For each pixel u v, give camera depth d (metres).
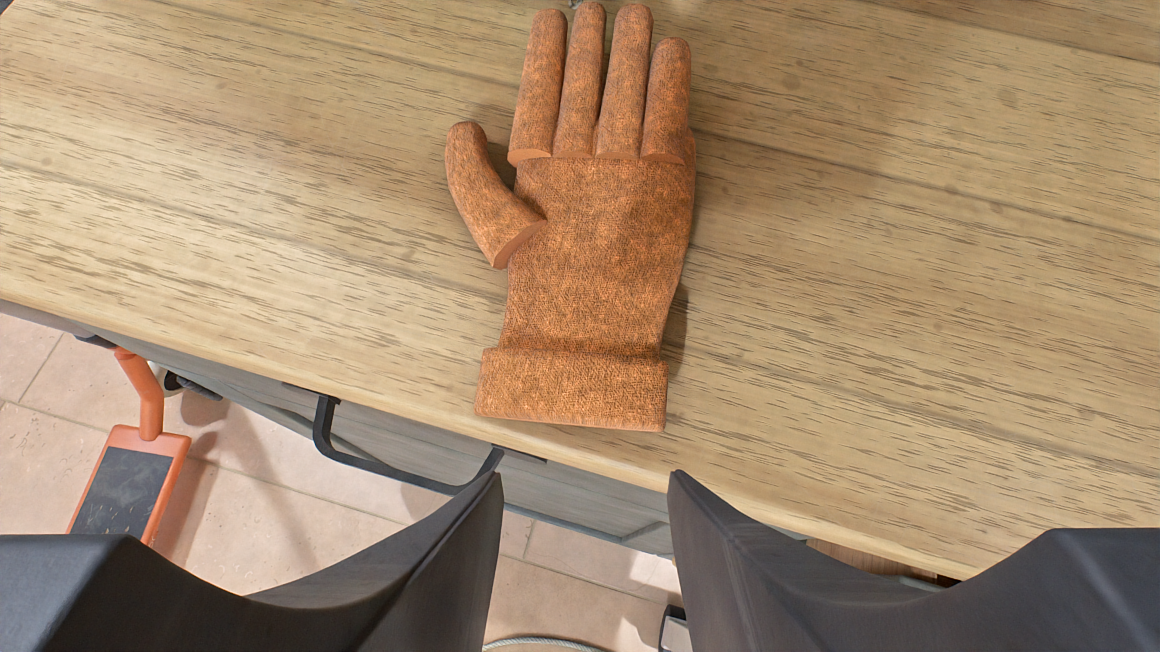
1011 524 0.213
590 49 0.260
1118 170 0.272
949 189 0.266
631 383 0.205
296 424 0.565
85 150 0.264
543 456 0.239
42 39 0.288
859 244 0.255
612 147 0.238
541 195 0.240
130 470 0.902
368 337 0.234
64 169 0.260
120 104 0.274
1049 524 0.213
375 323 0.237
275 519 0.962
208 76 0.281
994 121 0.281
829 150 0.273
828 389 0.230
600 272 0.225
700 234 0.255
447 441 0.373
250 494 0.975
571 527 0.847
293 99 0.277
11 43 0.286
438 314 0.239
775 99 0.283
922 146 0.275
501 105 0.278
